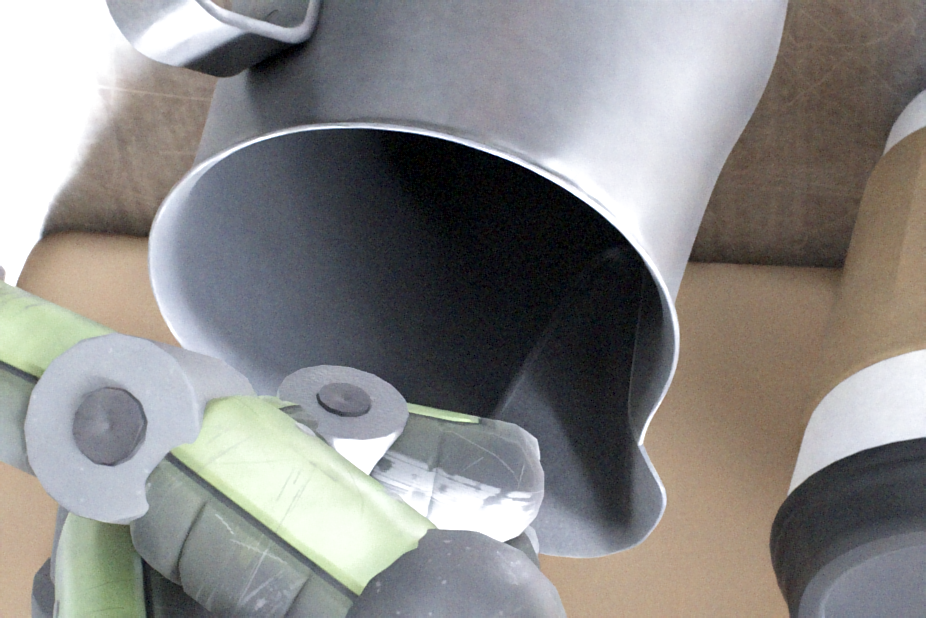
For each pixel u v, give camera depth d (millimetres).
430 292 361
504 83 292
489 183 385
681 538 417
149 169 467
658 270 296
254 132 294
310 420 241
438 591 191
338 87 292
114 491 201
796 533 356
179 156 462
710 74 321
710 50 321
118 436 200
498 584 193
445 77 291
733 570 412
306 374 248
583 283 358
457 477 244
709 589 410
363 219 367
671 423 434
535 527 337
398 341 353
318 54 298
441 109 288
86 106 455
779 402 434
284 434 201
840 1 399
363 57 294
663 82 309
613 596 411
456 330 356
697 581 411
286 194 355
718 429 432
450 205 379
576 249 366
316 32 301
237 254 338
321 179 365
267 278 344
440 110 288
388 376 348
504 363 350
